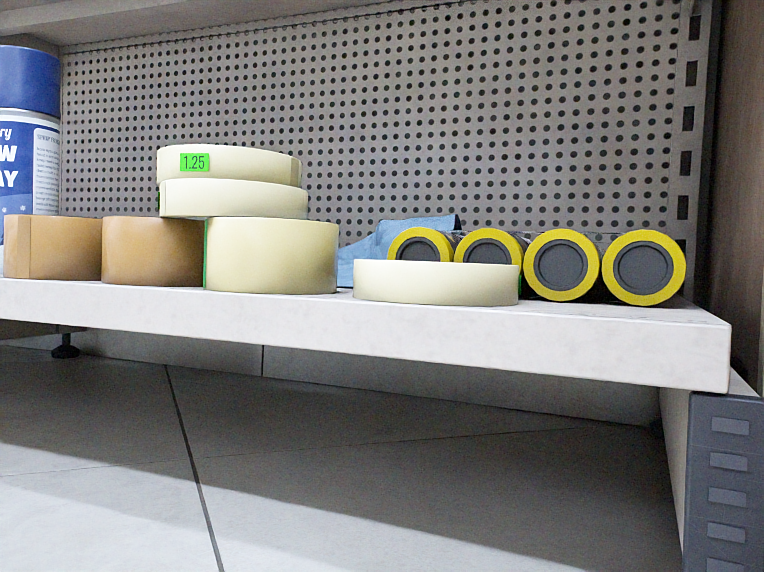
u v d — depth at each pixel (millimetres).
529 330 310
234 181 394
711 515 282
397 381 900
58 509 460
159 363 1079
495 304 345
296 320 365
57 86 554
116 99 1030
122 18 880
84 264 466
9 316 463
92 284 430
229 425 700
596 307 376
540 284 419
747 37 517
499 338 317
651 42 707
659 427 718
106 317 425
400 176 830
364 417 758
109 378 941
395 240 457
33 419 701
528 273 422
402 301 340
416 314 334
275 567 383
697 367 281
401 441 665
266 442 640
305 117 888
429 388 880
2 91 528
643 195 711
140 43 1008
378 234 645
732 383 312
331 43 870
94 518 446
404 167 828
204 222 438
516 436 700
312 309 360
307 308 362
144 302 411
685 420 330
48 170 546
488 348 319
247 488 511
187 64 971
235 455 595
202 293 392
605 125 791
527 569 393
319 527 441
